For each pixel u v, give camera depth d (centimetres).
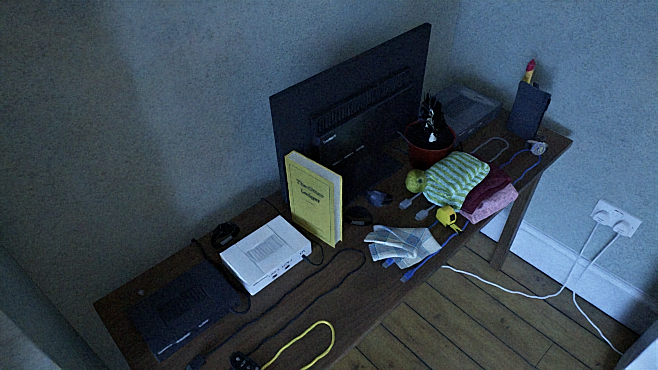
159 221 116.8
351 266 111.6
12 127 81.1
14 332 61.7
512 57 158.2
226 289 101.7
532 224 188.8
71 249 102.7
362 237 118.3
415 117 142.8
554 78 150.5
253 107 119.3
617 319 177.2
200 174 118.4
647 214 149.5
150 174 107.3
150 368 93.2
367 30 135.4
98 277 112.3
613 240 160.9
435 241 115.2
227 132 117.4
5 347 62.0
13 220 89.9
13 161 84.2
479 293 187.8
